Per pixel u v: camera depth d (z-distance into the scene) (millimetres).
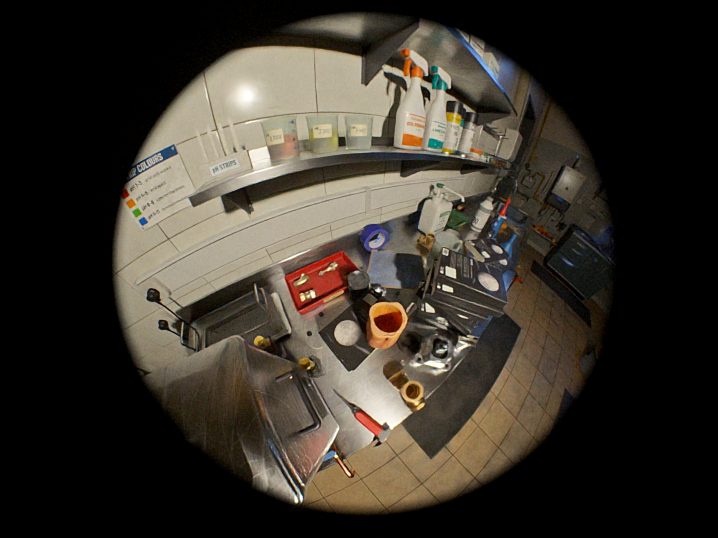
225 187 157
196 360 103
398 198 618
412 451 597
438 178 703
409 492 379
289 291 475
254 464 52
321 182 427
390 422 257
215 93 131
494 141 800
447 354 315
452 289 337
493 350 1062
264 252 458
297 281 511
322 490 387
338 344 327
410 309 406
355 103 306
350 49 186
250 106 193
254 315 432
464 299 316
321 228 540
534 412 582
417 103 269
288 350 373
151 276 208
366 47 187
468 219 902
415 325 441
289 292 472
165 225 209
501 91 251
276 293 481
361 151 262
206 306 396
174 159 154
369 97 308
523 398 701
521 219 1260
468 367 993
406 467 517
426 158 338
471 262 373
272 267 496
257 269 478
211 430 60
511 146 818
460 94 414
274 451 67
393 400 296
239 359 118
